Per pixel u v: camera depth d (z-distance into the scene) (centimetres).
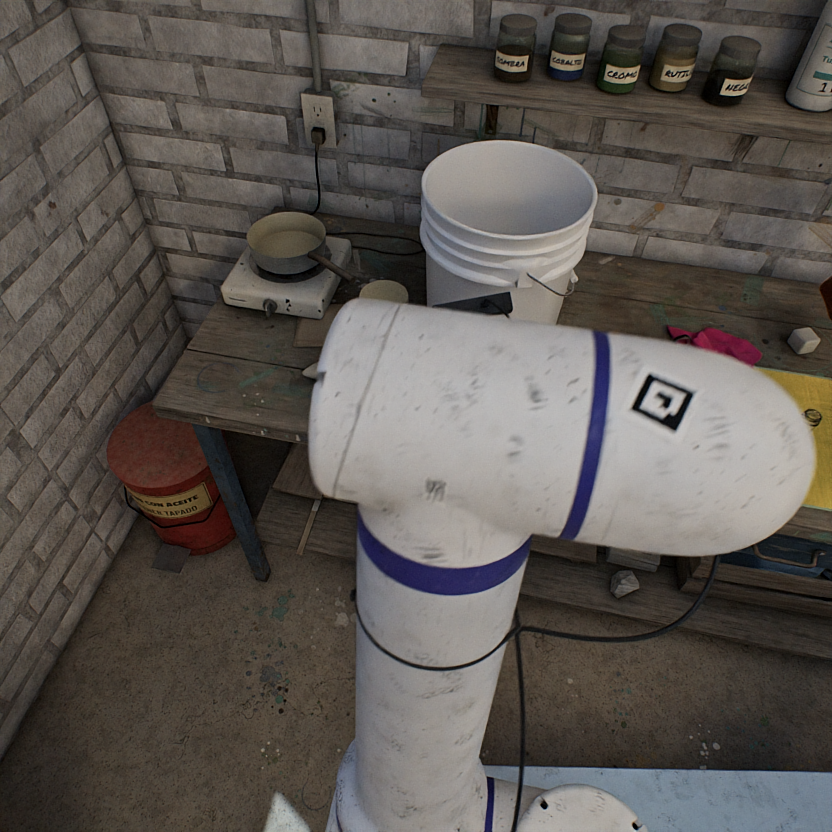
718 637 168.1
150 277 191.0
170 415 128.7
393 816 58.6
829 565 127.4
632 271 155.7
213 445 141.6
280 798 159.7
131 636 184.4
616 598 172.8
